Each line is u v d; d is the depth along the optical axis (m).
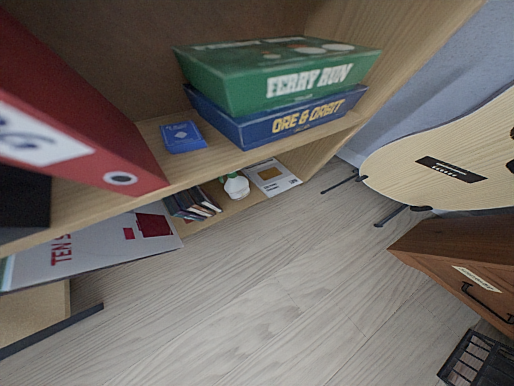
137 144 0.172
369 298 0.420
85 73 0.180
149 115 0.258
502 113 0.242
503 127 0.249
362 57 0.158
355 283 0.442
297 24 0.241
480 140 0.275
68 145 0.085
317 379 0.332
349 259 0.482
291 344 0.365
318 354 0.355
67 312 0.343
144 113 0.252
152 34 0.177
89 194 0.164
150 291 0.430
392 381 0.330
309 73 0.146
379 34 0.192
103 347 0.362
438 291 0.430
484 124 0.260
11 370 0.339
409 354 0.355
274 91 0.147
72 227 0.148
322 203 0.610
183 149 0.201
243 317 0.395
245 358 0.351
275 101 0.160
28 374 0.336
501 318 0.302
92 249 0.230
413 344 0.365
